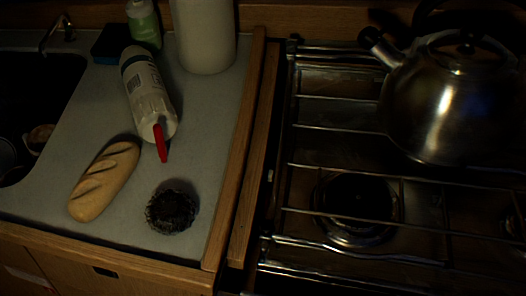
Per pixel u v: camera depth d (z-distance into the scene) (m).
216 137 0.706
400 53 0.553
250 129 0.688
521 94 0.444
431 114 0.495
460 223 0.493
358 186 0.570
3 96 1.240
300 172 0.652
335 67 0.748
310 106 0.728
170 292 0.629
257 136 0.697
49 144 0.831
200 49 0.775
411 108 0.520
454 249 0.476
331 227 0.562
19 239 0.694
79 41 1.024
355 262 0.523
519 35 0.577
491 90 0.448
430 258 0.482
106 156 0.713
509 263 0.441
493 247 0.459
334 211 0.562
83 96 0.890
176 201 0.616
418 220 0.521
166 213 0.609
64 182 0.756
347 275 0.503
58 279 0.811
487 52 0.458
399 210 0.534
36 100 1.183
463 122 0.468
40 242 0.666
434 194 0.534
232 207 0.592
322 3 0.732
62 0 1.115
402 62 0.545
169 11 0.904
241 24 0.842
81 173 0.757
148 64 0.793
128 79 0.792
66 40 1.037
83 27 1.048
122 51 0.915
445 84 0.478
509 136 0.467
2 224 0.714
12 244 0.776
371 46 0.566
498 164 0.521
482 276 0.419
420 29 0.506
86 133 0.817
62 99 1.134
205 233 0.599
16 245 0.770
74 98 0.895
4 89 1.223
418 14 0.495
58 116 1.127
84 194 0.681
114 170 0.692
